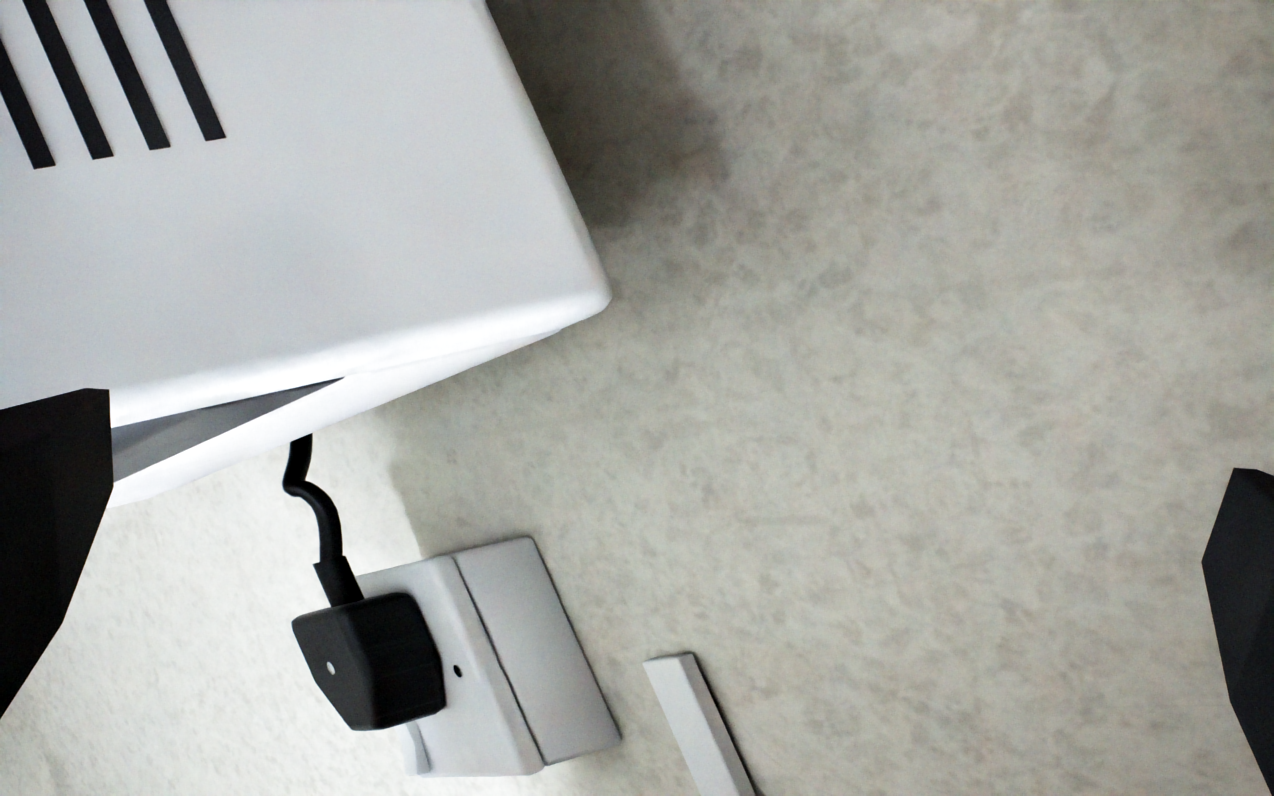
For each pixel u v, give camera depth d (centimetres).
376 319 46.0
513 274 47.5
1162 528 47.2
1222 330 43.8
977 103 47.3
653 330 61.3
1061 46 44.7
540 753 70.3
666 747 69.2
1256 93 41.0
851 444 55.4
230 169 45.4
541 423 68.5
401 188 46.9
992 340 49.6
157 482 70.1
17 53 44.2
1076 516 49.3
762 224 55.3
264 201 45.6
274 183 45.8
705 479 61.7
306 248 45.7
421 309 46.5
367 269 46.2
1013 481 50.7
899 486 54.4
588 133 60.5
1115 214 45.1
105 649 117.6
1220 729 47.9
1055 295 47.4
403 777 88.5
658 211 59.0
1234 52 41.1
